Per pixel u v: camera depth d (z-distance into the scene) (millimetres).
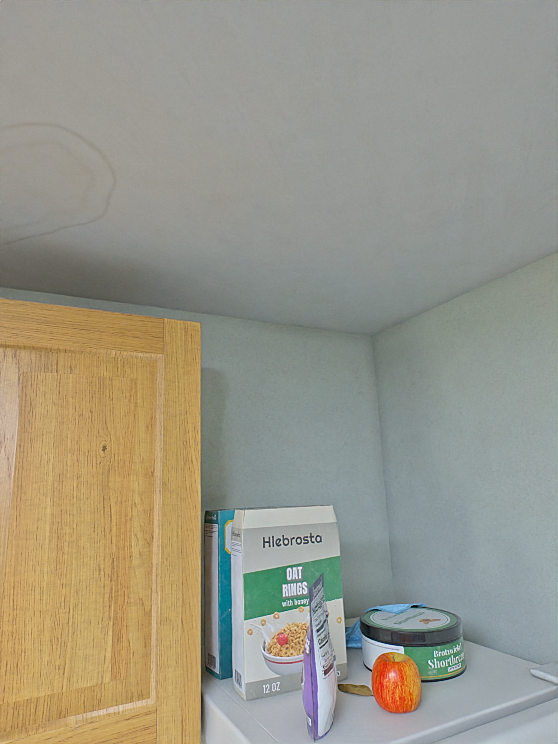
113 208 791
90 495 770
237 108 592
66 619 719
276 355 1356
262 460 1268
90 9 464
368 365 1498
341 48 515
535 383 1025
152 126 616
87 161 676
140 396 842
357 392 1456
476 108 606
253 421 1280
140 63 524
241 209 807
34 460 745
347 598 1292
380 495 1413
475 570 1125
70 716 701
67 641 714
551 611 959
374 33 499
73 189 738
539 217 867
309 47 513
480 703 739
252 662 792
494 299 1132
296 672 816
